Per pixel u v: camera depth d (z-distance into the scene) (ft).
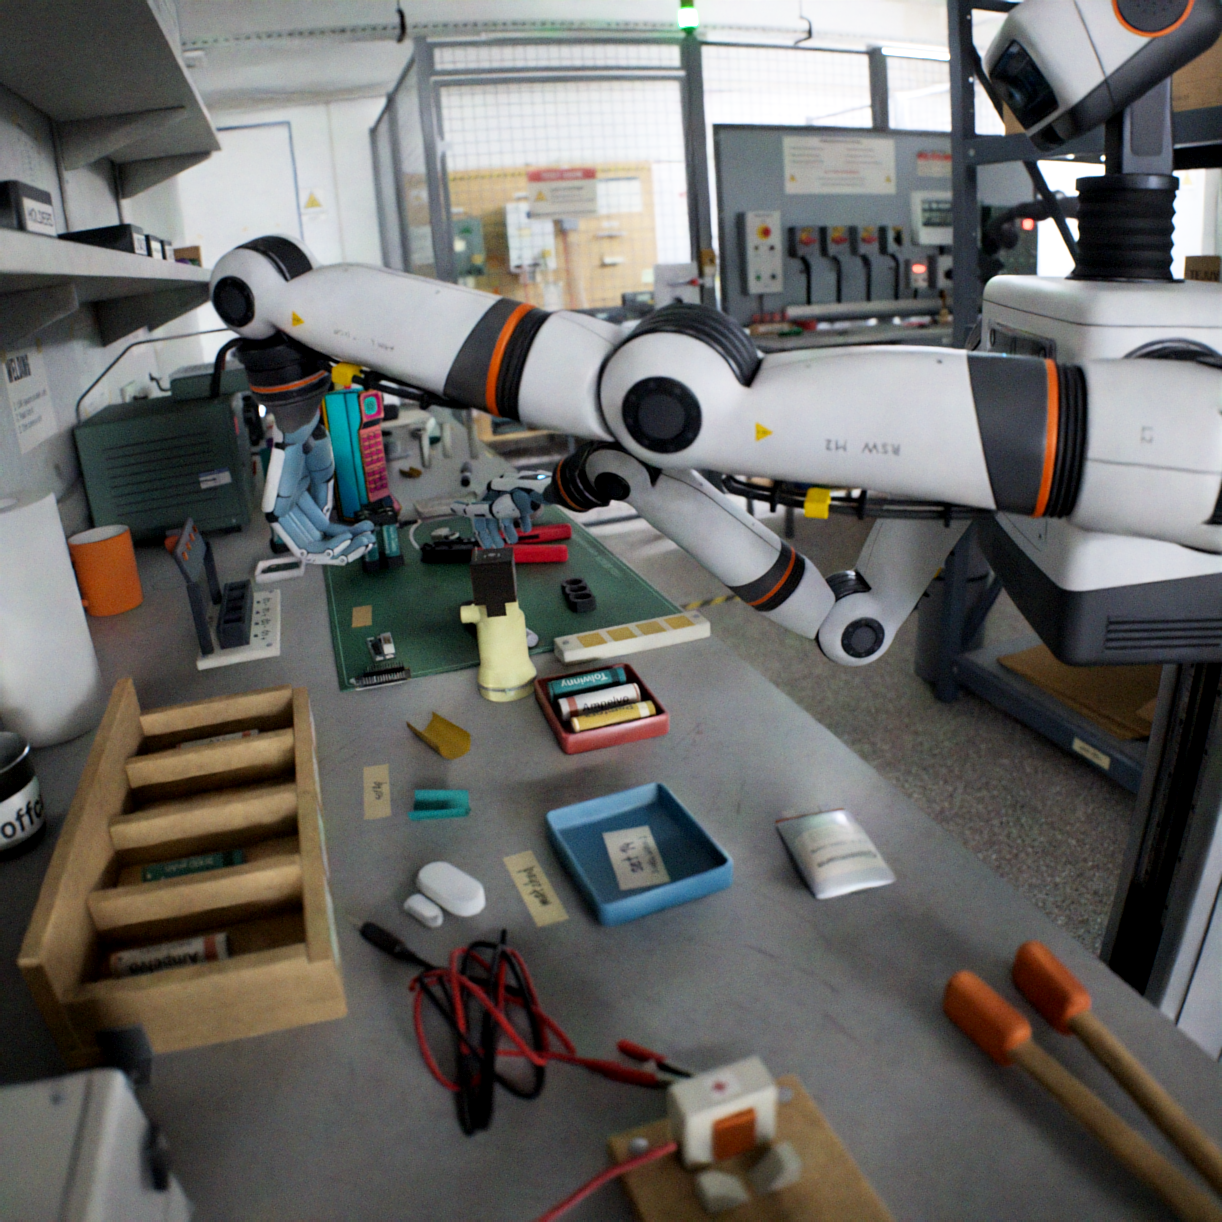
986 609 8.098
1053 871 5.838
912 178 13.624
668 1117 1.184
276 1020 1.410
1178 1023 2.564
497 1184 1.130
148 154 6.490
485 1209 1.092
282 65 16.772
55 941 1.326
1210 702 2.421
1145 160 1.919
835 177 13.218
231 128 16.742
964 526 3.013
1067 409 1.508
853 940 1.542
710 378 1.680
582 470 2.998
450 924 1.671
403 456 5.806
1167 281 1.956
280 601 3.443
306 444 2.228
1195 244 15.556
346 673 2.764
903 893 1.645
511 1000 1.435
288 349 2.031
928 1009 1.364
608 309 12.912
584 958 1.564
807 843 1.709
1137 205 1.930
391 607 3.275
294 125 17.234
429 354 1.866
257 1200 1.104
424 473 5.353
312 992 1.414
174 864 1.716
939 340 12.989
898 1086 1.228
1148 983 2.637
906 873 1.700
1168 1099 1.059
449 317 1.848
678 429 1.730
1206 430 1.395
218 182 17.110
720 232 12.883
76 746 2.409
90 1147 0.844
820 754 2.148
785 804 1.967
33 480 3.615
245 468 4.567
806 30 15.145
